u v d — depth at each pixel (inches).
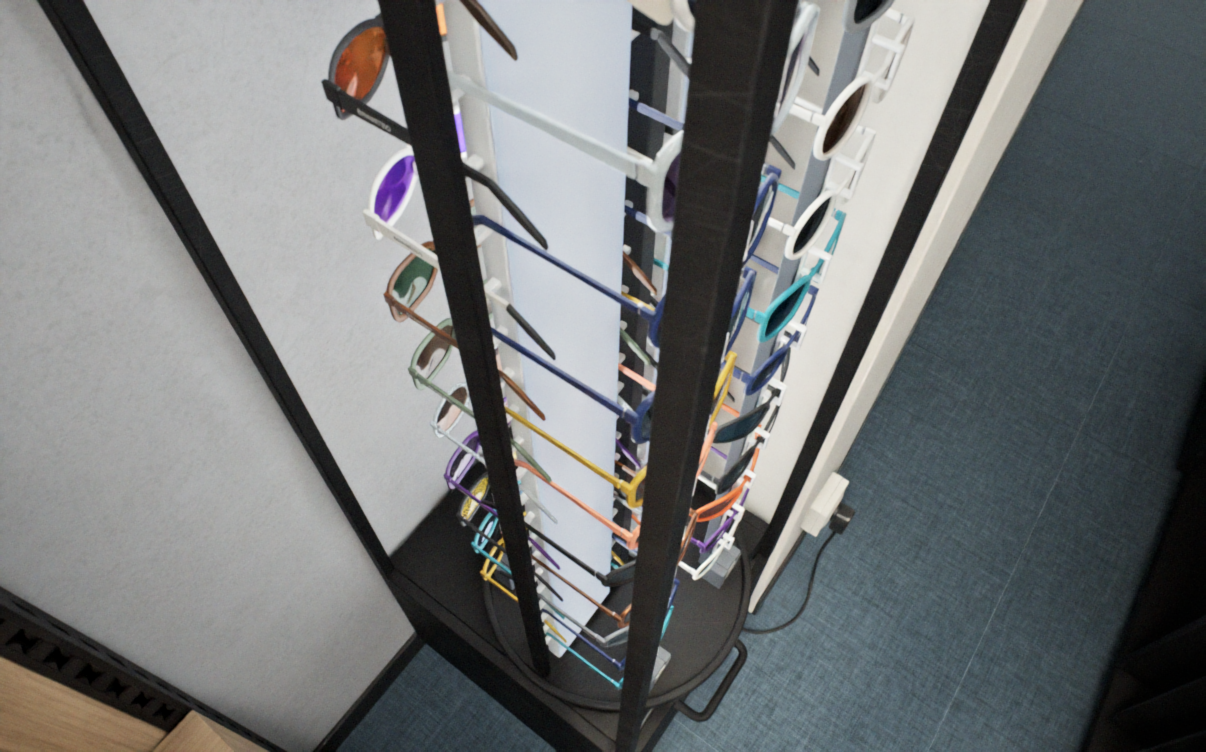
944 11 22.49
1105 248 80.95
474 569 46.94
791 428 41.05
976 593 61.81
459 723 56.66
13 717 26.44
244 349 29.55
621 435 32.84
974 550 63.68
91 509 27.33
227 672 39.63
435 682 58.15
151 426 27.70
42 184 20.60
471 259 16.37
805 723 56.74
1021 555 63.47
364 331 35.02
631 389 29.74
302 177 27.71
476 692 57.80
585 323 23.12
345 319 33.53
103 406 25.62
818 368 36.52
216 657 38.16
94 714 29.76
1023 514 65.35
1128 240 81.55
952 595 61.72
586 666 43.32
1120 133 90.28
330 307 32.36
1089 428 69.70
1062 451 68.47
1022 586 62.11
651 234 23.65
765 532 48.29
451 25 13.47
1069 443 68.89
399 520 46.79
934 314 76.31
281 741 48.51
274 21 23.75
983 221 82.85
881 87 19.64
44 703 27.30
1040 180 86.15
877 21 18.62
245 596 37.62
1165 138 89.86
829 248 25.54
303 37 24.86
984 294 77.66
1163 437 69.25
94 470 26.60
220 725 37.08
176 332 26.56
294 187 27.64
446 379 43.07
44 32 18.89
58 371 23.67
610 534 38.64
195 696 38.35
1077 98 93.52
